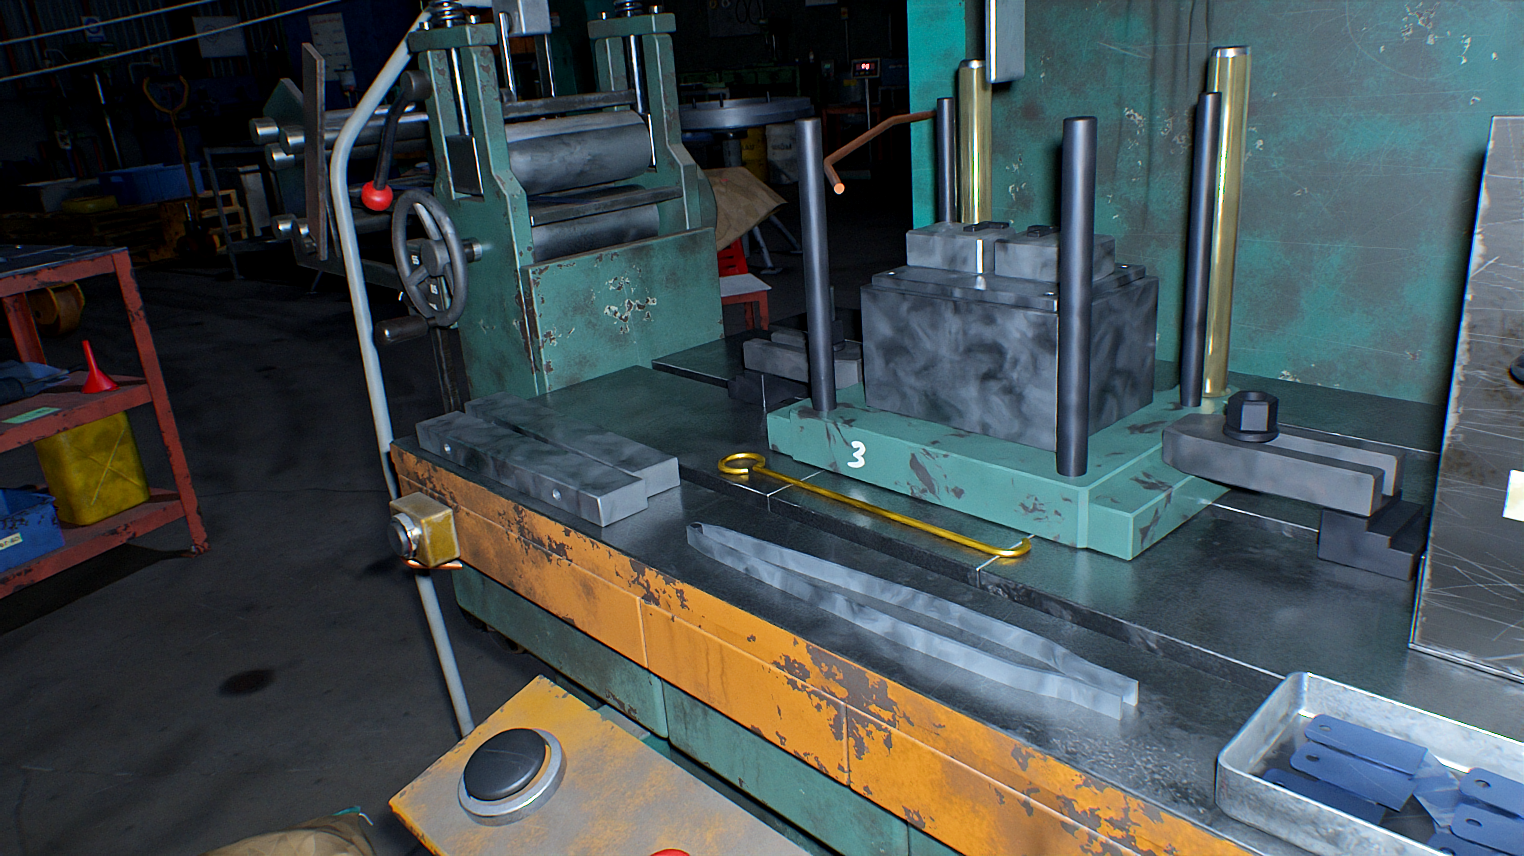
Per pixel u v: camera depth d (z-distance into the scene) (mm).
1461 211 797
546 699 853
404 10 6964
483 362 1112
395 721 2024
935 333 729
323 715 2061
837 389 871
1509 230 444
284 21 7073
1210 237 706
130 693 2189
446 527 866
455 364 4382
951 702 510
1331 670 511
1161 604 579
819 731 591
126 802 1856
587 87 5599
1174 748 467
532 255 1014
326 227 1301
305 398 4085
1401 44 795
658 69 1095
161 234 7550
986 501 687
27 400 2580
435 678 2155
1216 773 449
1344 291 873
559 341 1030
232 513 3057
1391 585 580
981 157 848
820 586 602
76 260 2457
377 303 5635
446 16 976
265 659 2276
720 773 722
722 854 682
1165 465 679
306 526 2929
